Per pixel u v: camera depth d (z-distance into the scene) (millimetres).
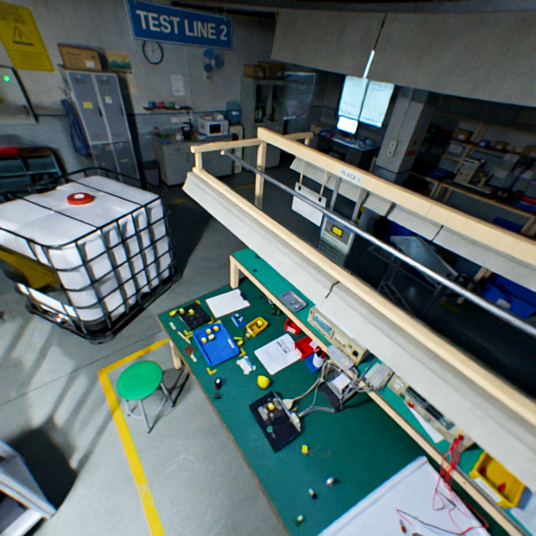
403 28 2123
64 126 4512
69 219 2397
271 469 1514
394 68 2210
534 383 2994
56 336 2844
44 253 2137
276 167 7079
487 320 3625
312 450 1601
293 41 2838
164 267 3291
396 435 1711
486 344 3319
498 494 1198
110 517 1896
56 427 2248
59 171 4502
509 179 5121
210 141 5533
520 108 4762
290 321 2302
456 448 1346
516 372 3070
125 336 2913
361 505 1406
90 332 2774
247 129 6140
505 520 1208
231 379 1872
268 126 6276
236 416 1698
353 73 2451
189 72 5166
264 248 1316
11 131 4216
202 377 1863
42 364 2617
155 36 2075
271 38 5769
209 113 5768
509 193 5029
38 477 2025
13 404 2354
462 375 822
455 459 1327
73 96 4052
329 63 2597
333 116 7349
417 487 1501
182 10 2098
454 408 818
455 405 817
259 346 2091
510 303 3490
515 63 1747
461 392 808
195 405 2454
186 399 2485
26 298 2851
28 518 1771
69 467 2070
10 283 3318
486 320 3624
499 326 3566
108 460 2112
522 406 748
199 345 2012
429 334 899
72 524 1867
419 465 1566
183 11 2104
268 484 1465
